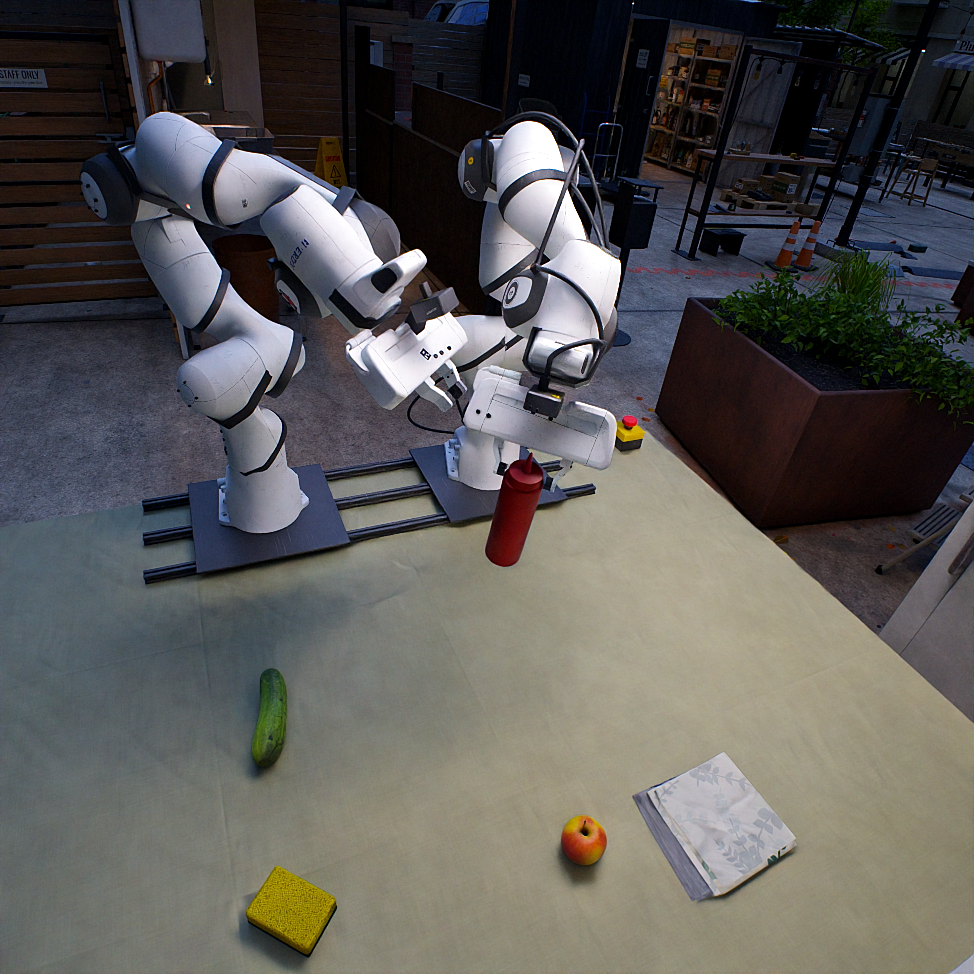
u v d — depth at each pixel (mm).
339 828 843
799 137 9207
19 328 3606
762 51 5158
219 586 1173
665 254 6207
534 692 1052
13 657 1001
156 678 1001
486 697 1035
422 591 1214
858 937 785
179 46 2809
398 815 866
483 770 932
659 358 4093
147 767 882
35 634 1042
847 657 1176
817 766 984
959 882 850
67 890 745
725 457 2851
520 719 1008
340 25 6245
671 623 1207
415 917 765
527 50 9675
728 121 5430
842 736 1033
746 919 794
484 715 1007
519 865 827
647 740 997
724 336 2787
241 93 6273
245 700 986
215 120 4855
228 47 6001
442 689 1040
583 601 1233
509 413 816
